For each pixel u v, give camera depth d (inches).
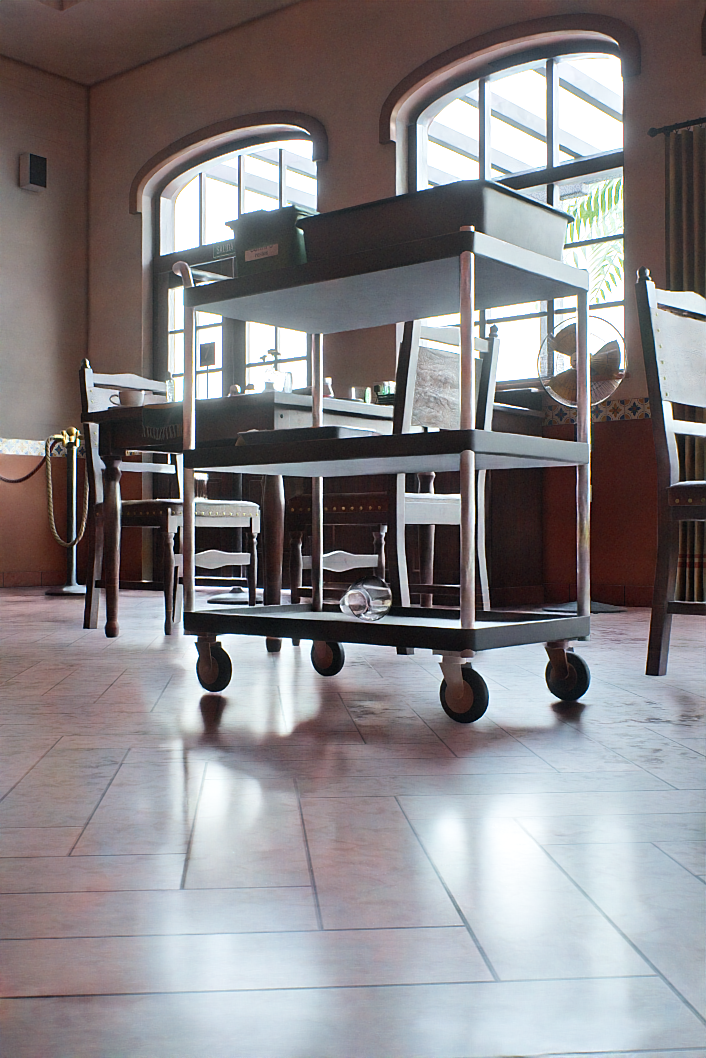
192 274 102.03
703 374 115.71
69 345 321.52
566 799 57.63
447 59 244.39
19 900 41.56
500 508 218.84
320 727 79.67
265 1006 32.14
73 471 267.01
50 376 316.67
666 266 211.18
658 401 108.74
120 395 151.59
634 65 216.81
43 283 315.02
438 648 81.20
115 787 60.48
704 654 128.98
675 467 108.37
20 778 62.72
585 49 234.79
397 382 129.58
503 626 82.61
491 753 69.98
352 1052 29.25
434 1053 29.19
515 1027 30.73
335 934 38.02
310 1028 30.69
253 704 90.70
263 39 282.27
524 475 225.47
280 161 285.99
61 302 319.52
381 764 66.63
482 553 142.32
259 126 281.03
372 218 87.84
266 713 86.04
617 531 220.81
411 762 67.21
